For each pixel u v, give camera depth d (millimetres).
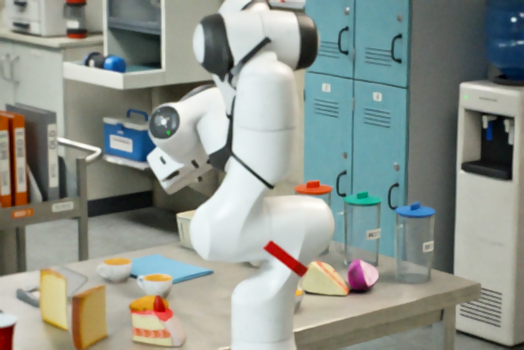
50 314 3271
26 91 7857
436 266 6206
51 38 7667
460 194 5898
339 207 6309
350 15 6094
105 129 7576
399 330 3533
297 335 3257
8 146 4784
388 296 3500
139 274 3630
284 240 2691
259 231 2672
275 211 2691
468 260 5917
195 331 3235
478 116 5891
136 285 3568
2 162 4779
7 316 2970
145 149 7417
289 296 2728
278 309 2717
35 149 4936
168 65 7272
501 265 5792
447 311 3618
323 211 2722
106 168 7855
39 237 7435
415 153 6010
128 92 7861
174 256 3823
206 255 2679
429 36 5945
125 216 7871
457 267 5967
